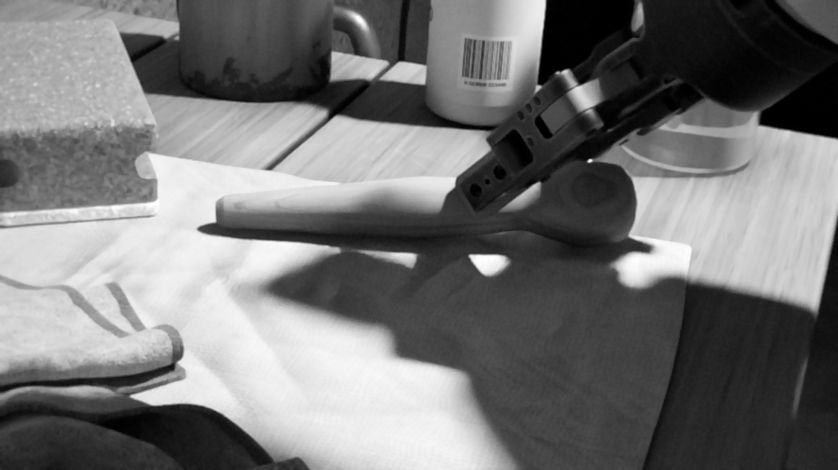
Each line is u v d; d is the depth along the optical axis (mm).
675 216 695
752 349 583
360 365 548
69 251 618
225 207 637
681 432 525
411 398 530
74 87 665
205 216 657
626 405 535
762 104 553
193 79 804
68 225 640
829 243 681
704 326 598
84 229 638
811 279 644
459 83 772
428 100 795
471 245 648
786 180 745
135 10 1146
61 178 632
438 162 738
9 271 599
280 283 602
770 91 543
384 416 518
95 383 511
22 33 729
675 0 534
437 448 502
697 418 534
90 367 502
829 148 790
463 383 541
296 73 797
